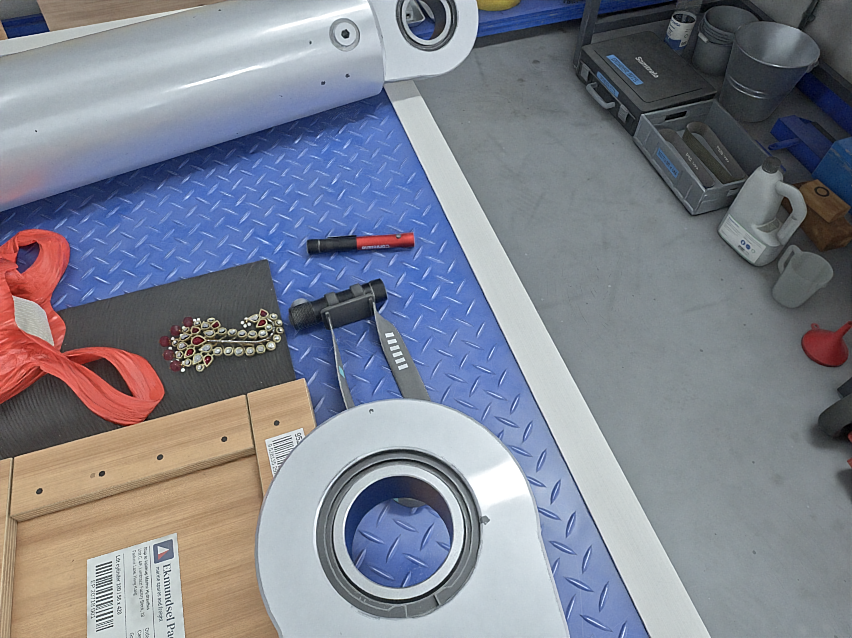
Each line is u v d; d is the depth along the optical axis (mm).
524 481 336
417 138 797
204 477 522
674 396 1577
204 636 452
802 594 1303
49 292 644
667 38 2332
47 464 513
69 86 633
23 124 624
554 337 1681
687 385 1596
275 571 309
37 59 636
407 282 663
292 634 292
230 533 495
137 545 489
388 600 306
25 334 547
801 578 1322
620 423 1533
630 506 520
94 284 660
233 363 599
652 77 2179
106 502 509
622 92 2141
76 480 505
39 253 649
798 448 1495
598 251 1861
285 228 708
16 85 621
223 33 679
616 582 487
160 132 687
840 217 1844
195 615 460
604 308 1738
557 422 565
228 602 465
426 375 596
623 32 2564
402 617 301
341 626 294
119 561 482
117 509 506
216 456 517
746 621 1273
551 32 2562
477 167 2078
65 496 497
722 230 1877
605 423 1533
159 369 595
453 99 2295
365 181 754
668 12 2324
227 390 582
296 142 796
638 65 2222
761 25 2150
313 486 334
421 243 695
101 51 648
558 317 1720
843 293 1771
